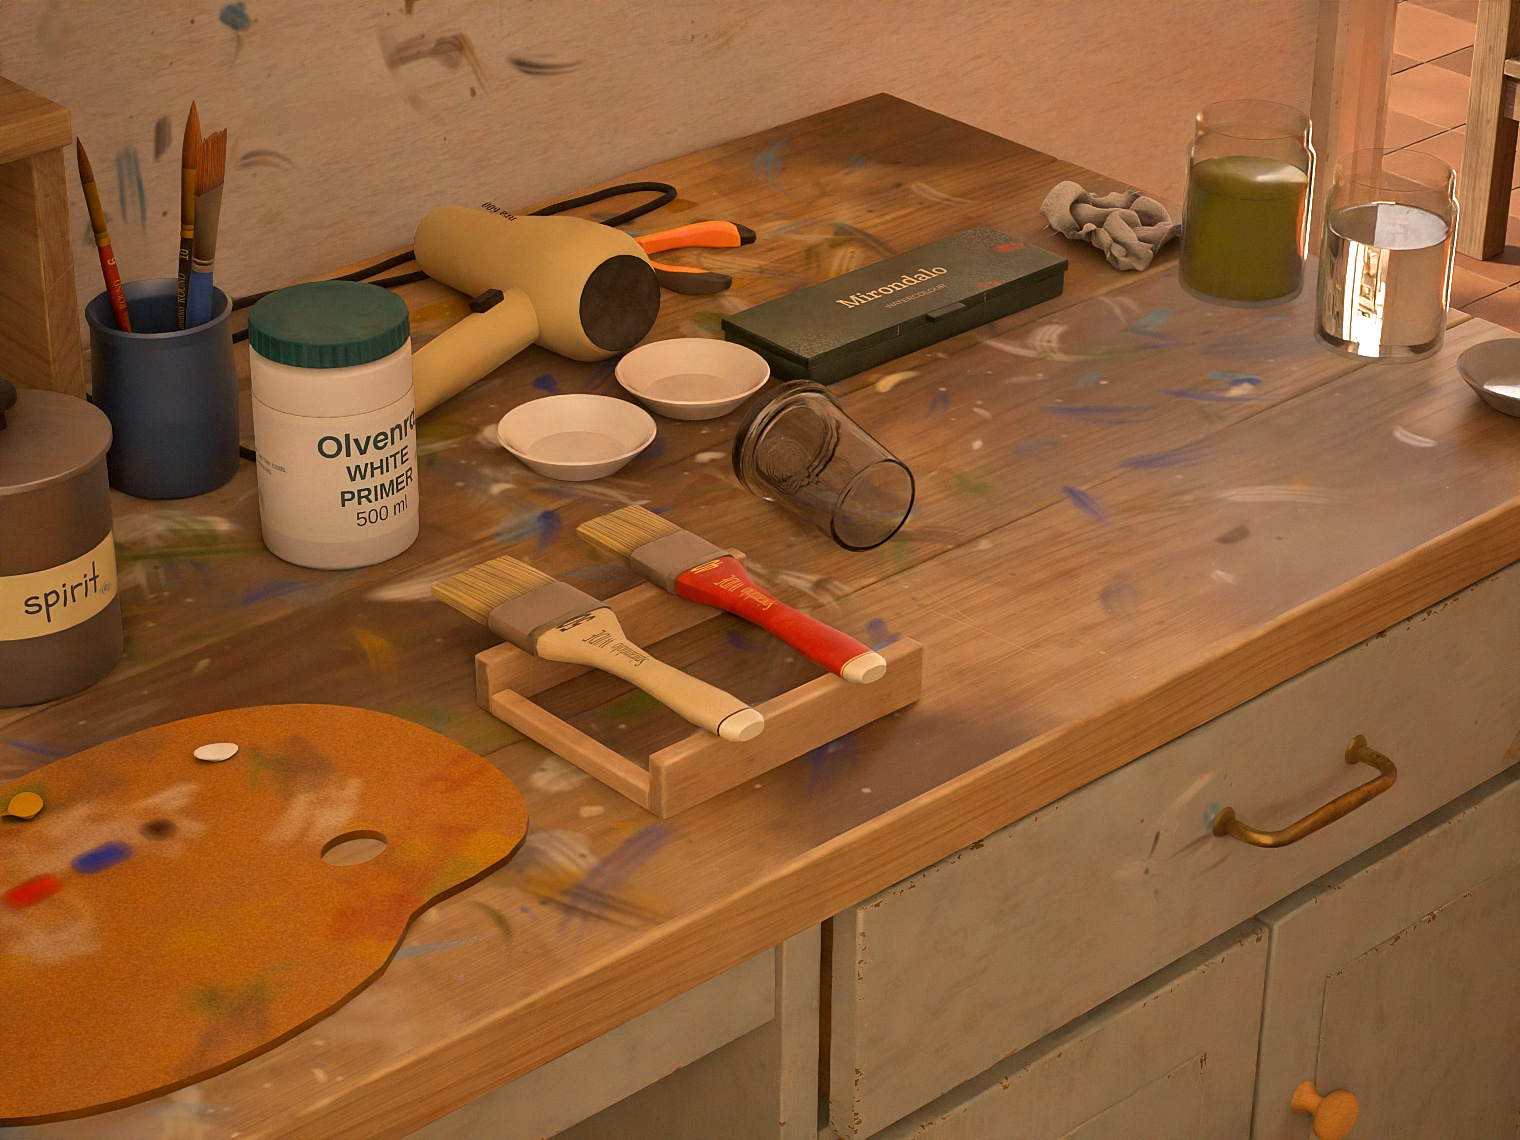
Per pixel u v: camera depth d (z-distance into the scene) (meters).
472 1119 1.513
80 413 1.679
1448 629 1.886
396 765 1.622
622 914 1.522
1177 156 2.755
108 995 1.455
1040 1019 1.746
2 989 1.458
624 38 2.295
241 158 2.111
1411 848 1.950
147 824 1.571
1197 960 1.846
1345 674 1.828
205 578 1.794
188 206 1.856
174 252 2.101
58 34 1.985
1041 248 2.196
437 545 1.830
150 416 1.844
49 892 1.522
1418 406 1.993
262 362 1.761
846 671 1.635
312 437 1.763
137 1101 1.396
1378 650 1.843
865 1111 1.669
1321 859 1.881
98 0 1.997
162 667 1.713
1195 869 1.796
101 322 1.864
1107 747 1.695
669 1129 1.744
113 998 1.453
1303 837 1.790
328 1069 1.419
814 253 2.185
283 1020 1.440
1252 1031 1.901
